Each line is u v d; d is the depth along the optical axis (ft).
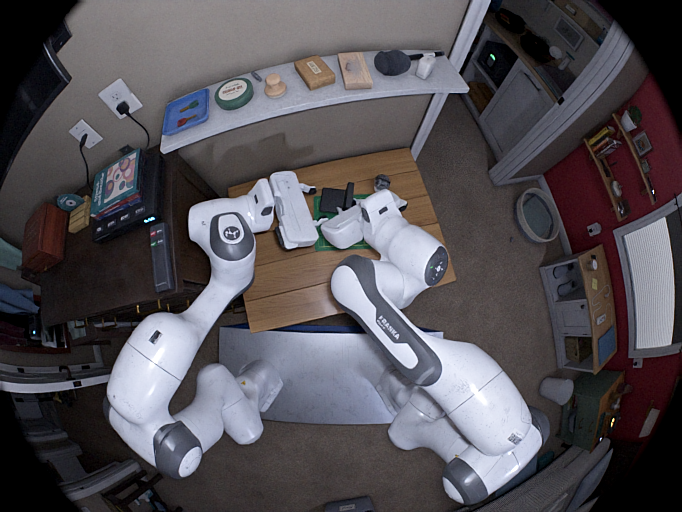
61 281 1.701
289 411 2.960
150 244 1.787
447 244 5.589
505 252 5.558
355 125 2.749
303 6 1.208
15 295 1.874
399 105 2.529
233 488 4.304
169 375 0.964
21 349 1.773
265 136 2.549
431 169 5.987
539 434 0.856
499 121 5.194
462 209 5.773
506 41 3.583
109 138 1.642
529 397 4.783
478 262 5.505
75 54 0.579
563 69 3.270
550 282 5.142
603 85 1.736
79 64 0.713
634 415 1.870
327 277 2.993
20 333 1.917
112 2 0.404
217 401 1.703
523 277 5.429
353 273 1.345
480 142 6.216
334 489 4.389
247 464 4.499
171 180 1.907
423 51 1.755
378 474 4.484
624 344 3.273
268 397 2.856
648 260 2.535
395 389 2.476
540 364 4.958
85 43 0.574
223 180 3.112
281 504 4.245
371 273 1.340
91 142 1.520
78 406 4.408
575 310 4.313
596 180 3.884
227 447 4.581
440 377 1.017
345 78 1.561
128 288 1.708
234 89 1.533
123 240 1.794
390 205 1.608
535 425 0.882
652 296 2.365
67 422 4.108
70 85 0.815
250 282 1.797
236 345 3.135
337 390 3.028
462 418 0.930
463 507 4.099
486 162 6.078
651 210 2.219
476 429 0.863
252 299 2.934
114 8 0.486
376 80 1.648
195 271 2.233
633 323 3.003
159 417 0.905
